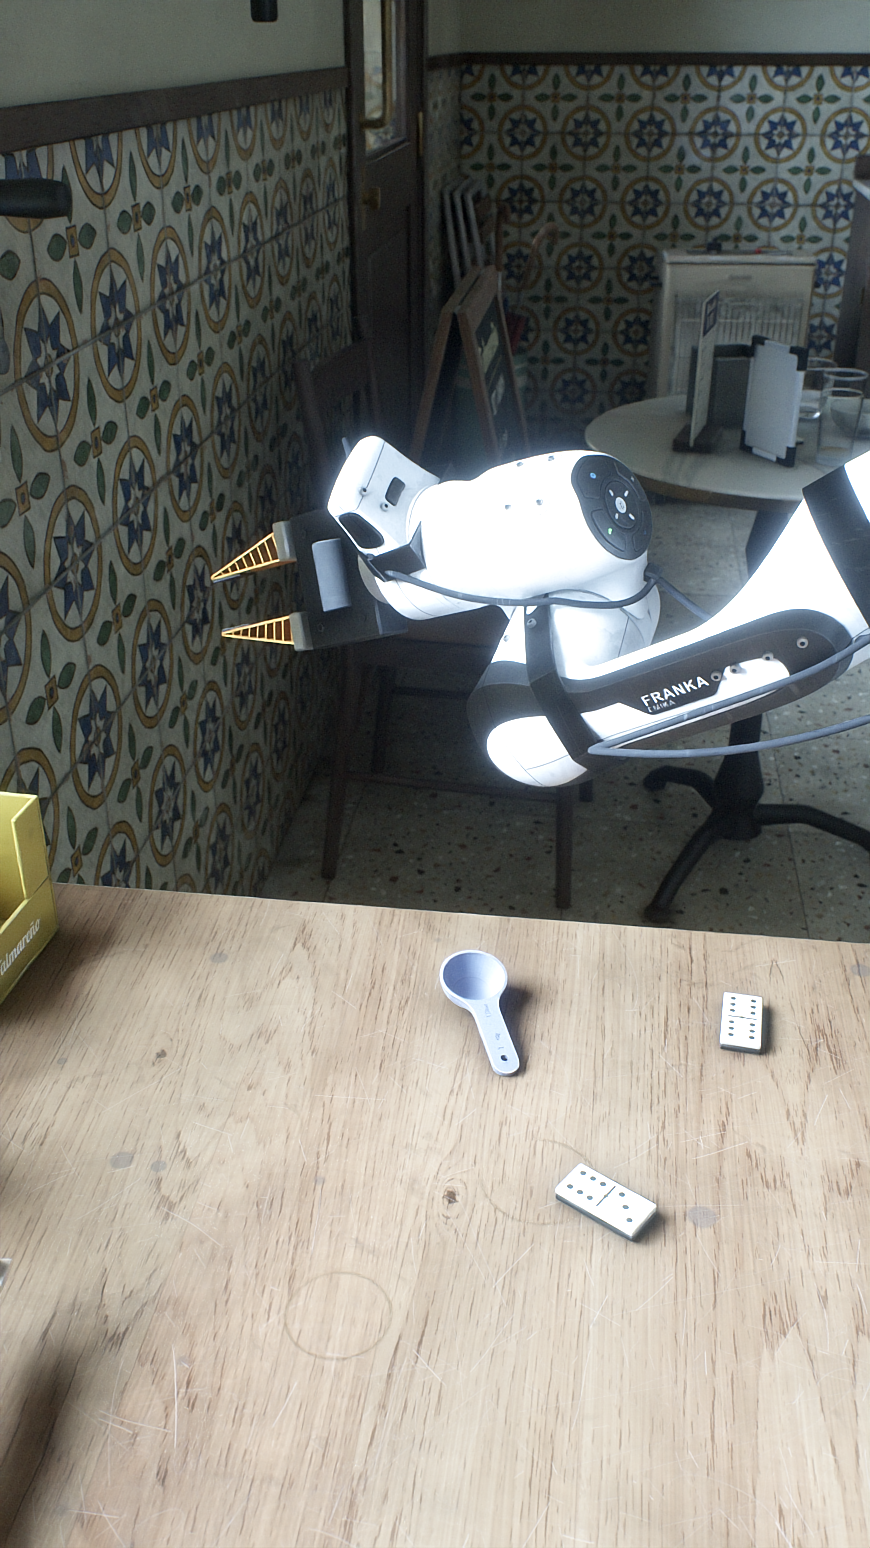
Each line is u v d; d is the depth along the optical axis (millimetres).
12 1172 737
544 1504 571
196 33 1696
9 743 1286
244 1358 634
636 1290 668
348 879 2364
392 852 2442
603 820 2541
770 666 789
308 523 1002
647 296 4516
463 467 4116
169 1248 691
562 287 4538
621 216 4410
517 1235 699
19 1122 771
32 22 1236
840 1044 831
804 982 885
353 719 2214
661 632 3335
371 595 976
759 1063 815
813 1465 587
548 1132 764
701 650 798
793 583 774
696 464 1959
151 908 959
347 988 879
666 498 4290
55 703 1389
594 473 848
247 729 2167
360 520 900
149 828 1713
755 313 3904
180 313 1704
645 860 2419
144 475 1611
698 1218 709
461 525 887
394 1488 578
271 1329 648
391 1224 705
